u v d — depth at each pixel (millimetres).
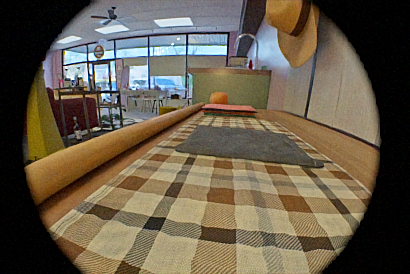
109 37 5984
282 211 91
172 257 62
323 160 170
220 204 96
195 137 223
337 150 209
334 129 388
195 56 5859
